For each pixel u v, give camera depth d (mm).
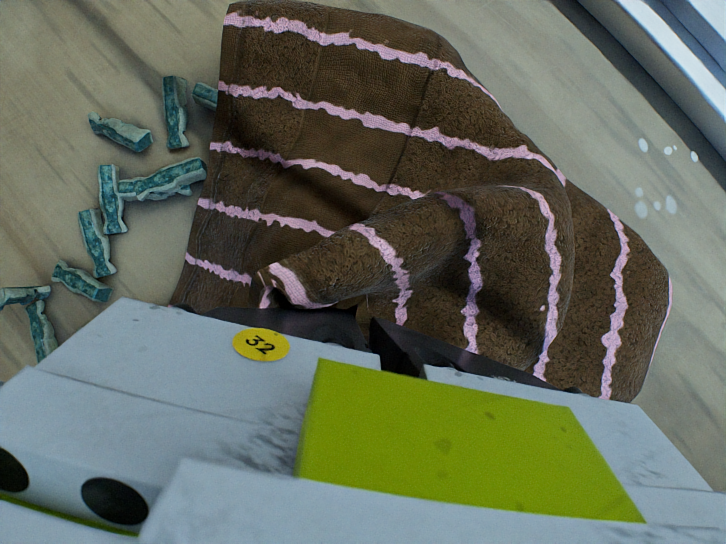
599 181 159
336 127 142
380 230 99
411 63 131
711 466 160
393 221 100
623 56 156
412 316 128
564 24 157
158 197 162
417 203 102
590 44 157
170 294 170
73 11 168
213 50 165
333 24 130
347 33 131
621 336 136
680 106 153
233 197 151
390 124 139
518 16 158
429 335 122
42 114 171
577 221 144
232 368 51
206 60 166
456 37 160
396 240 98
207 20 165
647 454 54
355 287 99
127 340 50
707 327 158
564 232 112
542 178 118
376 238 97
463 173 134
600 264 141
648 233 159
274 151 146
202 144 167
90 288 161
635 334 136
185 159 168
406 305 129
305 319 90
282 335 61
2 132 172
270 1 130
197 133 167
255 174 148
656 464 52
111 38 168
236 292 143
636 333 136
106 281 172
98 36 168
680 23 139
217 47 165
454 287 122
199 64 166
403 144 139
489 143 130
